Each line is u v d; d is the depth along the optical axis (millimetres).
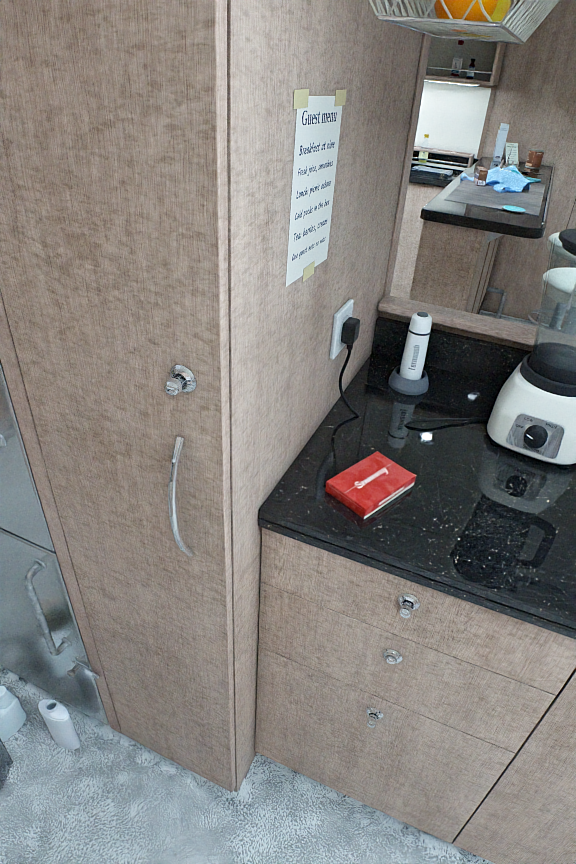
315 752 1202
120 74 457
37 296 642
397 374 1126
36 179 552
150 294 571
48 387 724
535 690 807
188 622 900
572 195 3281
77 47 459
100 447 746
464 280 2154
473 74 3036
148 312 585
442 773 1037
